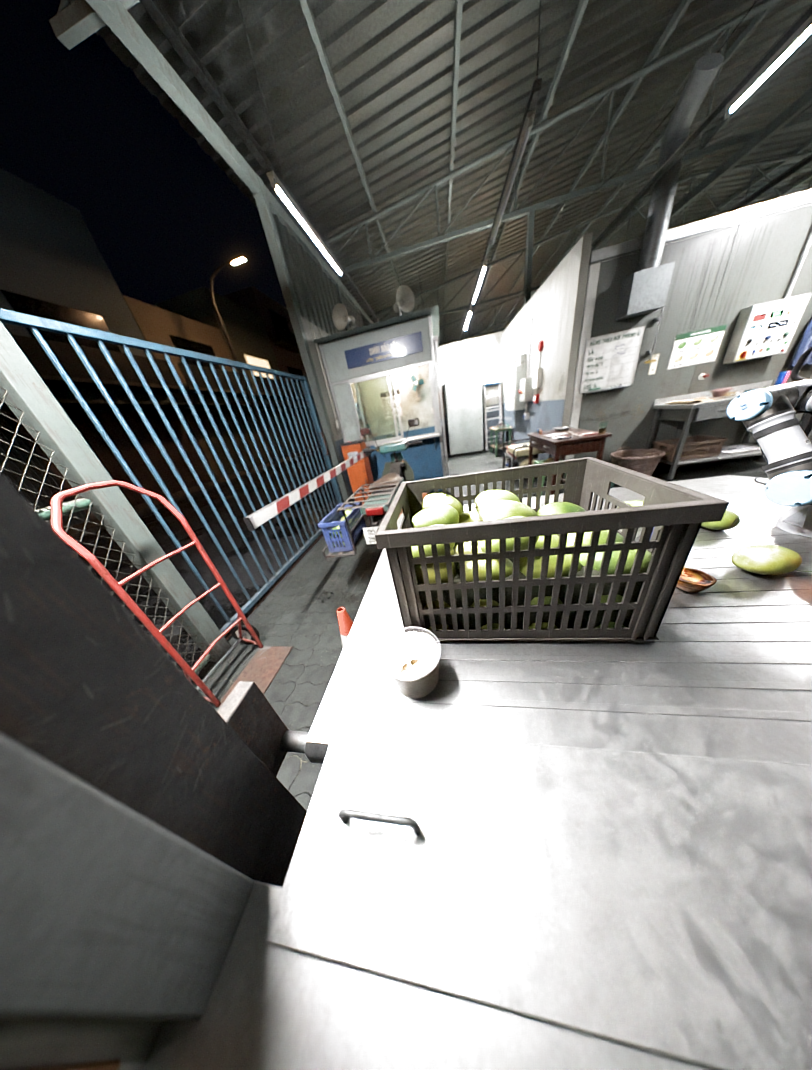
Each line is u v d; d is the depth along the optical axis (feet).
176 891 0.739
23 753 0.508
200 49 6.639
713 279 8.284
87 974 0.563
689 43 9.729
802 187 20.627
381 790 1.168
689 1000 0.677
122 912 0.625
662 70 10.808
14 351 3.133
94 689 0.712
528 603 1.578
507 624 1.761
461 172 12.031
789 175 8.131
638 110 12.223
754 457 10.110
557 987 0.720
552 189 15.713
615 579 1.415
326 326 12.781
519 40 8.395
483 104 9.966
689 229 7.858
